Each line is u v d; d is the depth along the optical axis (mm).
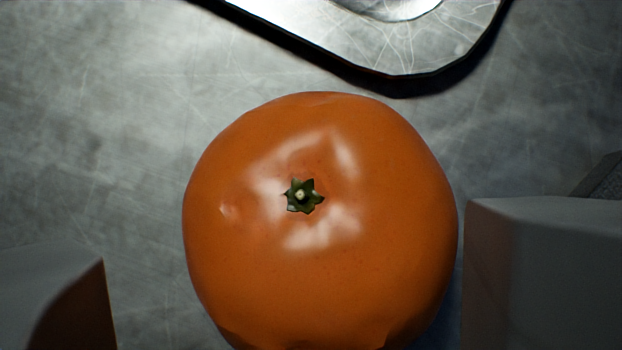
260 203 154
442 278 158
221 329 161
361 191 150
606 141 193
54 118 205
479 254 83
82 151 204
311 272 148
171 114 202
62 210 203
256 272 150
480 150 196
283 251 149
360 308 148
